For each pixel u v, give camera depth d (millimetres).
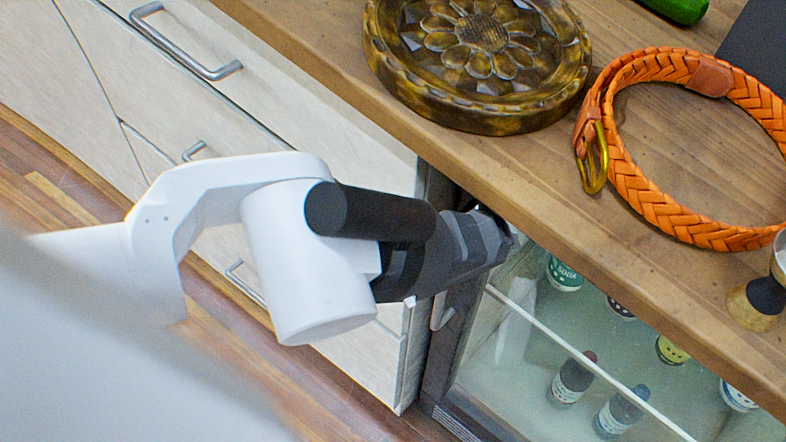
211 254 1208
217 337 1277
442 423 1270
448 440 1293
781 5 573
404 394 1194
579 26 602
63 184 1354
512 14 589
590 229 515
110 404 58
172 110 843
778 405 494
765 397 496
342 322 407
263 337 1302
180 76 757
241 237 1033
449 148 520
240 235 1030
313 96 614
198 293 1312
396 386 1107
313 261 392
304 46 537
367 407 1285
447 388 1151
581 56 580
